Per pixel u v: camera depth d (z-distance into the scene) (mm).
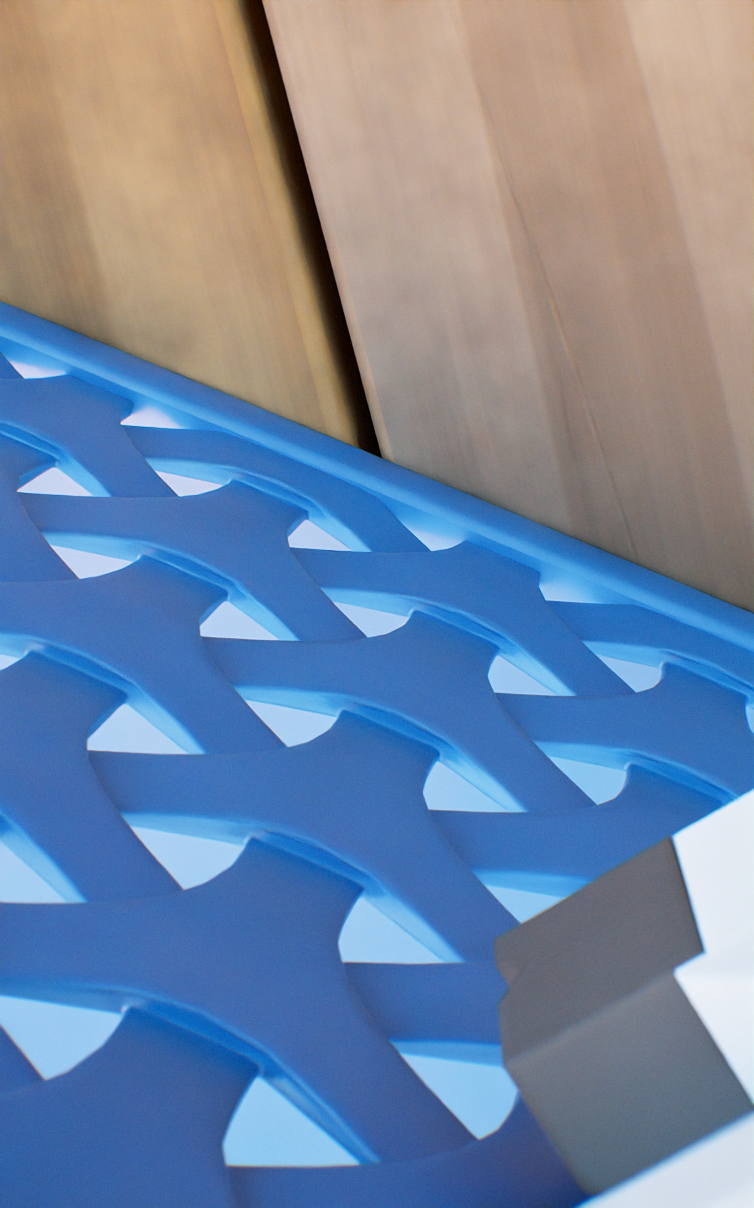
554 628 176
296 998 118
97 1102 105
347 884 133
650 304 186
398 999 123
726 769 163
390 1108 114
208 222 193
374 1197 106
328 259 199
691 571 192
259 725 147
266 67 192
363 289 192
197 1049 113
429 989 125
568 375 189
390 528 186
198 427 192
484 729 156
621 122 181
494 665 192
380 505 189
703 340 186
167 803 134
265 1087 212
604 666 175
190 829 134
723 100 179
